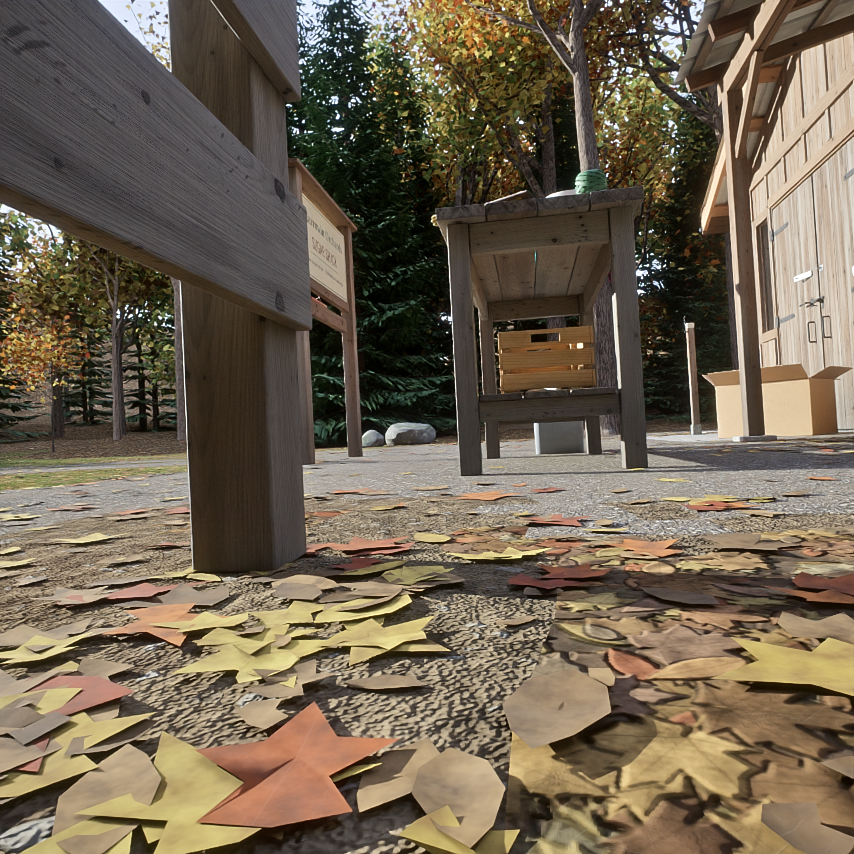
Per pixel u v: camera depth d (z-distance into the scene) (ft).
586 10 31.384
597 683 0.949
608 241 6.006
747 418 11.484
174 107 1.429
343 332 15.077
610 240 6.005
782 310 18.378
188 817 0.667
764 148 18.937
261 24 1.963
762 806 0.642
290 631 1.331
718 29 10.446
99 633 1.363
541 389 6.847
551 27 41.119
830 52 14.799
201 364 2.036
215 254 1.583
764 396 13.571
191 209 1.478
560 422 10.407
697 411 19.810
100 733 0.873
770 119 18.455
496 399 6.071
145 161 1.305
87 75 1.141
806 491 3.215
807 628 1.158
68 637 1.379
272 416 2.031
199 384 2.036
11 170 0.957
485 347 9.896
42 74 1.031
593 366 9.636
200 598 1.671
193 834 0.631
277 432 2.064
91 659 1.186
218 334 2.029
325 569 1.936
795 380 13.094
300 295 2.173
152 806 0.691
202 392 2.034
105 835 0.646
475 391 6.097
